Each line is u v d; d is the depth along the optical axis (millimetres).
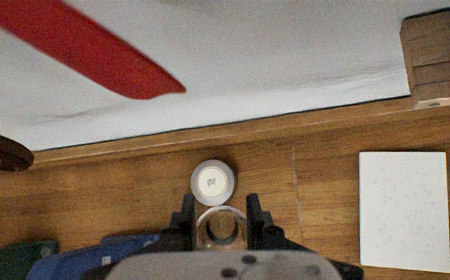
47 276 427
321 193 555
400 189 506
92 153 605
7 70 312
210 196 580
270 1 239
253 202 222
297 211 562
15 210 720
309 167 567
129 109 449
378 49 328
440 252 481
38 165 666
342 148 557
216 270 148
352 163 549
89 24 124
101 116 469
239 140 579
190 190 619
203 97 425
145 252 186
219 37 283
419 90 259
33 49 279
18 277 624
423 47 263
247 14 253
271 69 356
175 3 233
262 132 532
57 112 438
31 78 332
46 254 657
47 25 127
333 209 547
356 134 554
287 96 446
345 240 535
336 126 531
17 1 112
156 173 642
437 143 520
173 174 632
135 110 455
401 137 535
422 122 529
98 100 407
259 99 449
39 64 305
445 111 490
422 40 264
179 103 440
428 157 502
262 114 521
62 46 142
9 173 735
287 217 565
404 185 505
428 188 496
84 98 397
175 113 482
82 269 473
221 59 323
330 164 558
